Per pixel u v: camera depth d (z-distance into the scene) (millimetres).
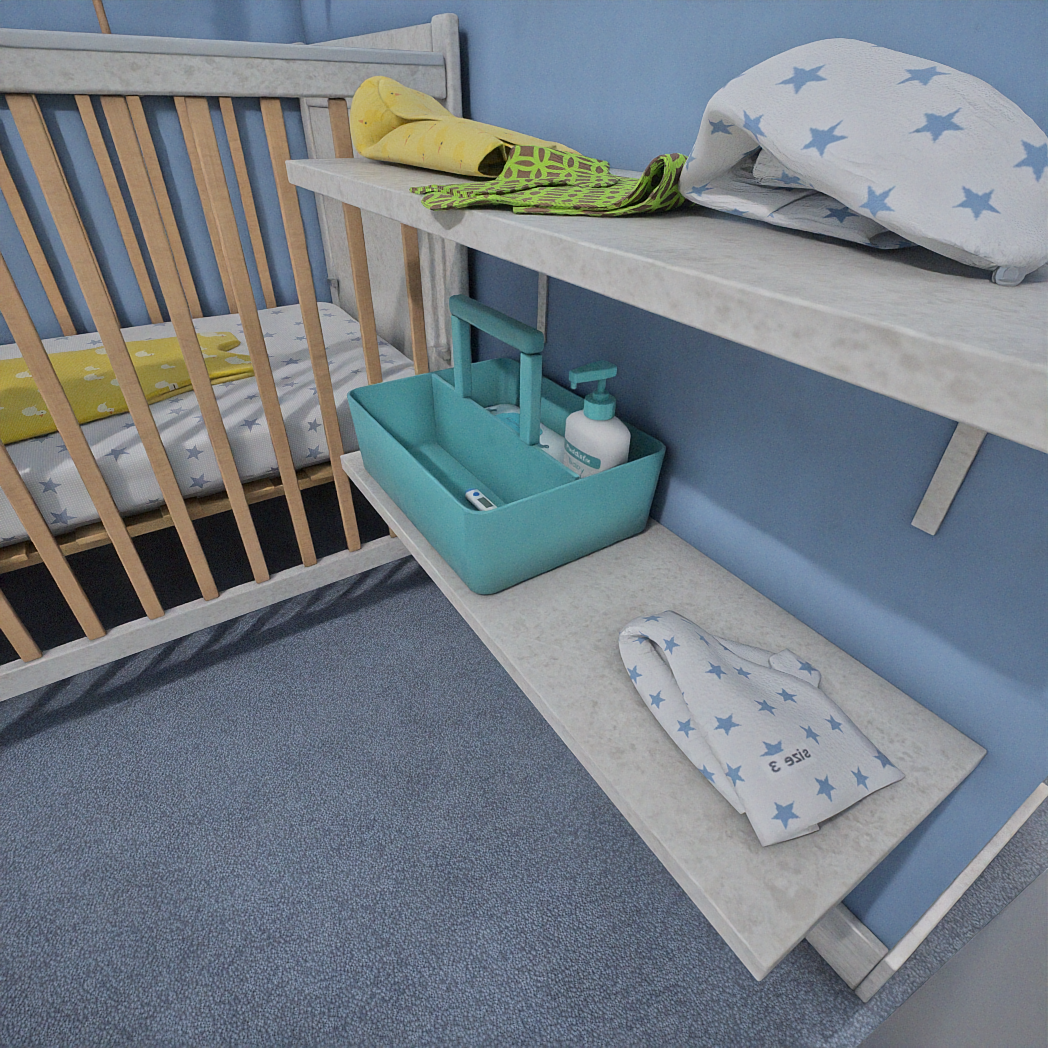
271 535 1367
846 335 199
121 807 841
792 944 365
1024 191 227
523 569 618
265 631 1121
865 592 524
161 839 806
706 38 489
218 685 1017
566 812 843
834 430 501
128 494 807
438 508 608
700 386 608
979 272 247
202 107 641
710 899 384
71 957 694
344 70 689
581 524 632
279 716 968
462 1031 644
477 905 744
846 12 402
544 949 707
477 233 369
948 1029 306
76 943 706
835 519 526
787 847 411
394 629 1130
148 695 998
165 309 1266
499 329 616
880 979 634
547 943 712
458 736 942
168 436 822
